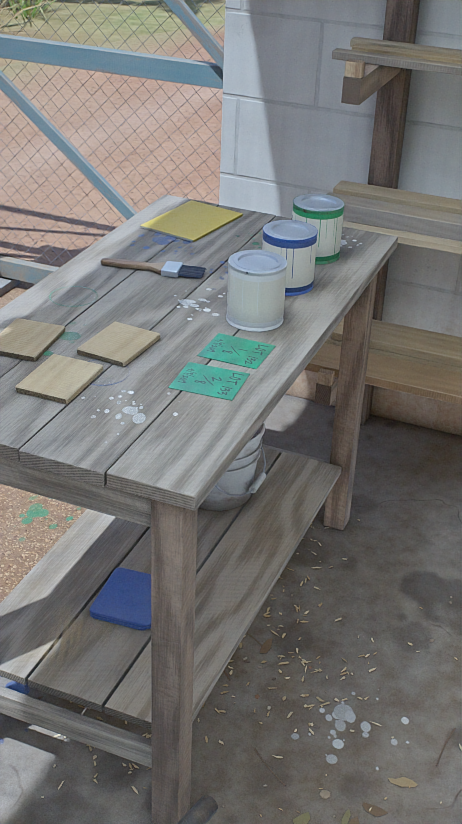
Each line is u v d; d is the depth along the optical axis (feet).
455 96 9.245
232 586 7.658
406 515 9.581
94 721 6.624
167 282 7.311
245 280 6.568
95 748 7.197
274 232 7.088
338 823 6.757
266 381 6.187
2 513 9.408
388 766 7.158
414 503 9.742
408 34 8.931
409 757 7.230
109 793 6.889
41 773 7.004
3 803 6.793
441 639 8.226
